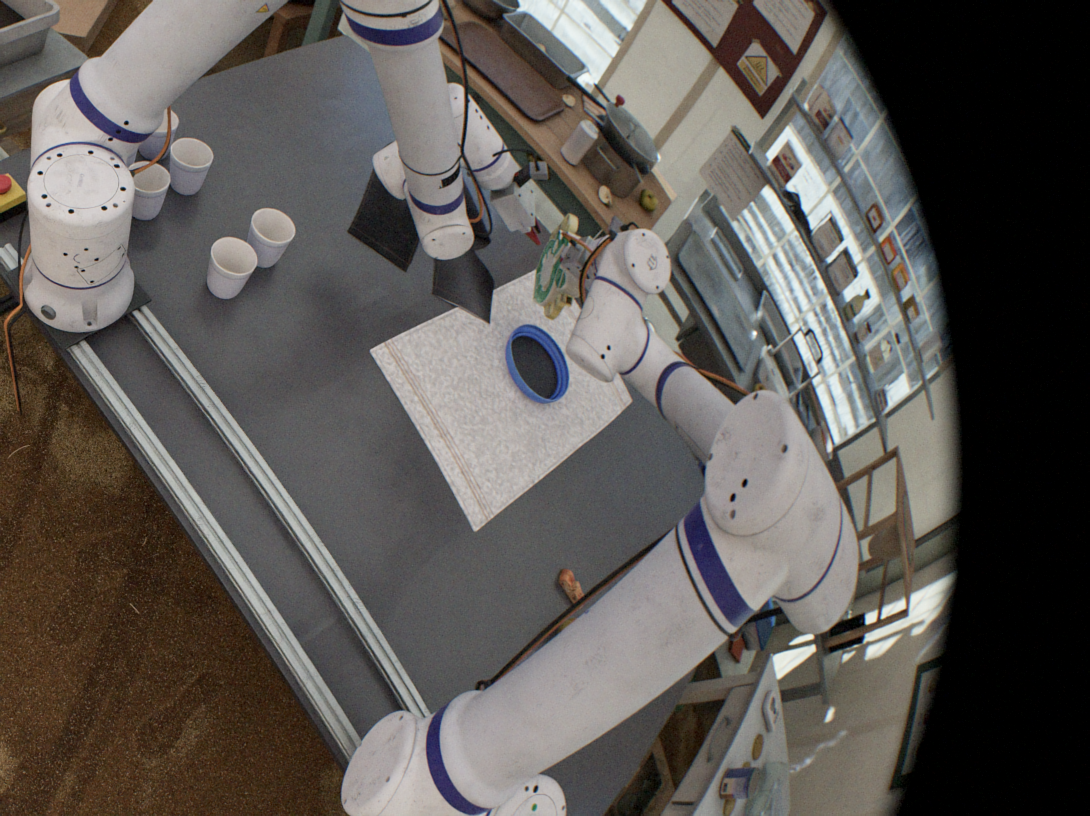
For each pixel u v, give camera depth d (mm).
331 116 1356
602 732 455
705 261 1111
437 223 888
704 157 1136
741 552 294
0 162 1317
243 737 1640
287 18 1993
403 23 531
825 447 880
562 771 903
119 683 1698
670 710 903
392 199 1274
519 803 627
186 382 1123
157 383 1155
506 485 1073
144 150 1285
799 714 895
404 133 735
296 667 976
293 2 2033
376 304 1195
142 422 1102
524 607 1007
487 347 1159
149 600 1760
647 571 412
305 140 1328
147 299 1164
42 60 1320
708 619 329
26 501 1850
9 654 1730
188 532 1077
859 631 539
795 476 227
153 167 1193
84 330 1139
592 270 779
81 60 1317
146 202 1194
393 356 1156
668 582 376
